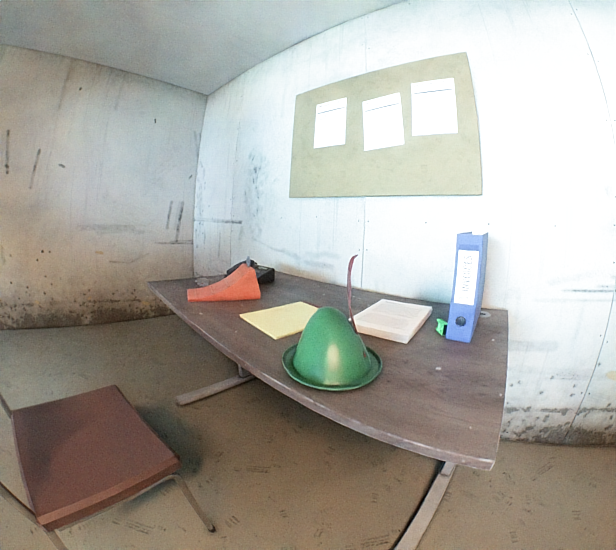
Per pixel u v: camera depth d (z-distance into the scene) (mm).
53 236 1356
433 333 715
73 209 1517
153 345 1577
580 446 484
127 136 1904
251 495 548
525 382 768
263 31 1574
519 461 575
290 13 1393
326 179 1457
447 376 469
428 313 853
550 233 803
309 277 1533
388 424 335
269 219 1773
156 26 1315
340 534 399
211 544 287
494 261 942
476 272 638
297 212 1618
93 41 1238
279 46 1776
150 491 421
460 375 464
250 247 1890
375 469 725
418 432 306
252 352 580
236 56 1877
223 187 2171
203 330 662
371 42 1355
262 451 811
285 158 1714
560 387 658
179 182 2380
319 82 1579
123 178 1903
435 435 292
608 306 599
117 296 1808
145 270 2066
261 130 1899
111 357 1230
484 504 421
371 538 375
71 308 1423
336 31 1523
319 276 1488
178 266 2357
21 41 820
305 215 1577
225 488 556
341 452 842
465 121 1015
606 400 491
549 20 741
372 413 369
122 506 298
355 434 969
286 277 1463
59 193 1406
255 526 405
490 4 918
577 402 583
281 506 515
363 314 846
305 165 1558
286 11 1371
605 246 642
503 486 475
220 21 1407
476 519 365
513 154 911
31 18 692
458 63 1025
